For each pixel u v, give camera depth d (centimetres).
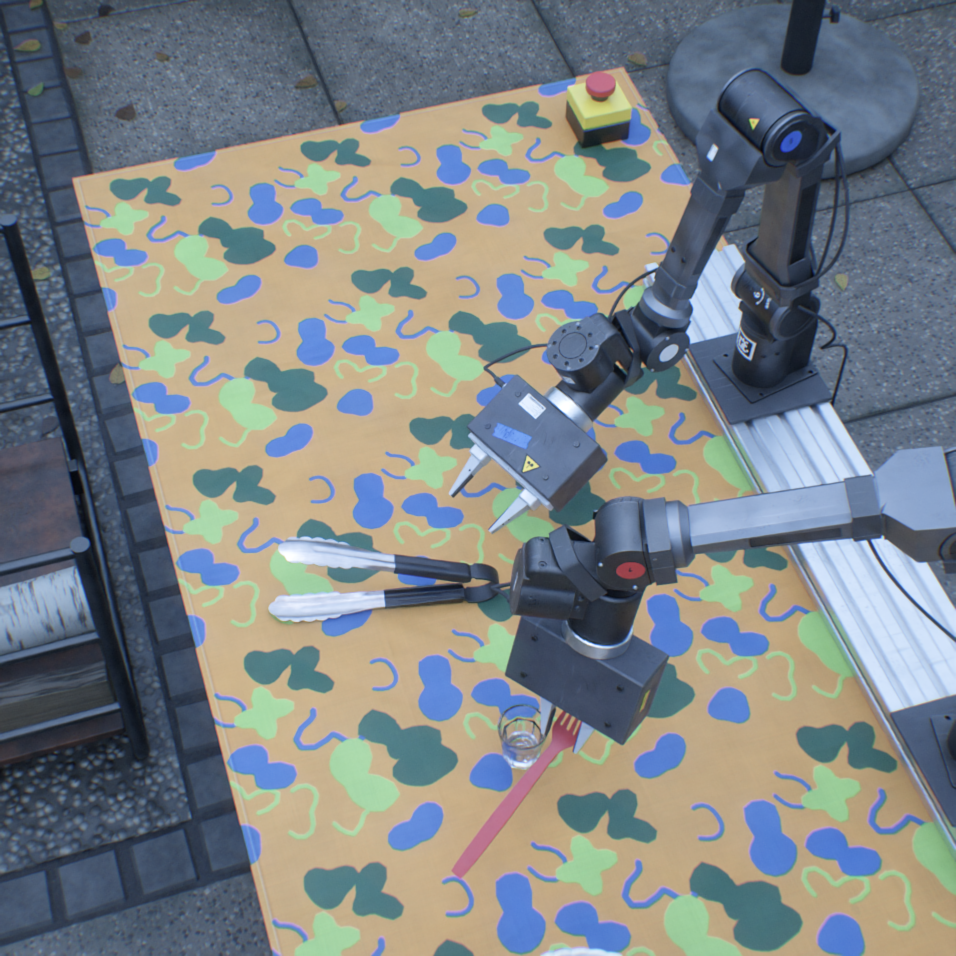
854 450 189.0
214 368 202.0
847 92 331.8
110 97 343.1
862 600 176.3
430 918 158.7
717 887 160.7
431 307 208.4
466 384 200.4
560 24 358.5
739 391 193.6
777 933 157.9
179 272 212.1
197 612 180.1
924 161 331.3
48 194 325.3
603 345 172.1
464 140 227.9
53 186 327.4
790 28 327.6
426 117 230.8
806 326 185.9
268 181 222.7
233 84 345.9
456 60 351.0
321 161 225.2
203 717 253.4
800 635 178.4
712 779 167.8
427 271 212.3
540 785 167.3
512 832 164.1
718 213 165.5
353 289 210.3
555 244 215.4
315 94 344.1
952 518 130.3
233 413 197.5
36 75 347.2
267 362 202.6
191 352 203.6
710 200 165.1
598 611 142.6
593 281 211.2
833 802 166.3
